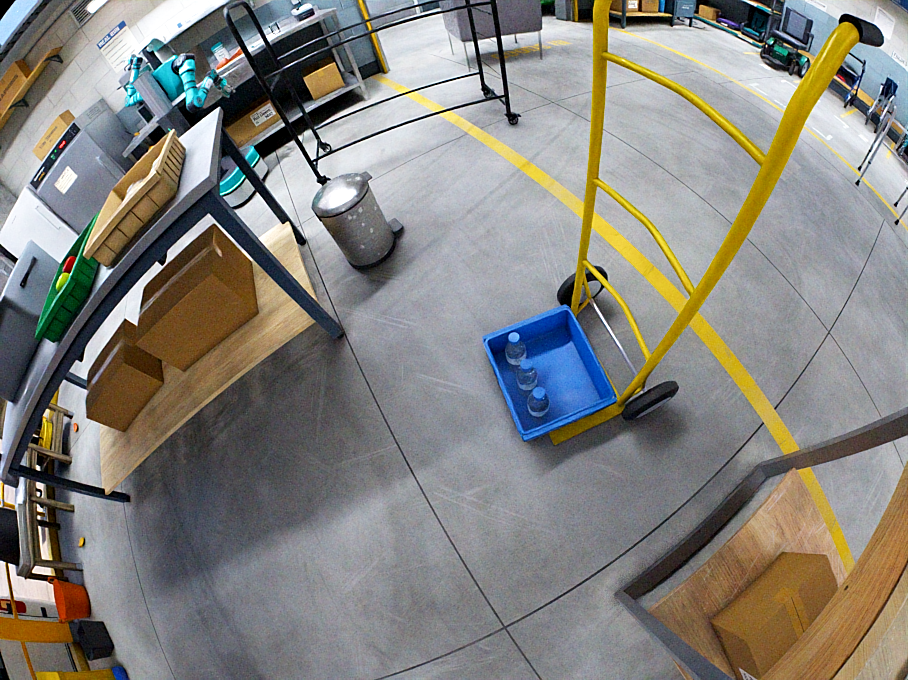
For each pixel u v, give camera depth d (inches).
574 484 39.95
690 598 25.51
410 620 36.38
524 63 86.84
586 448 41.35
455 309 52.36
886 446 28.33
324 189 47.51
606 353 45.56
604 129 65.38
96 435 60.34
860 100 60.93
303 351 54.70
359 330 54.10
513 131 69.10
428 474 43.61
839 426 33.04
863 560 8.65
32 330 23.21
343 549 41.31
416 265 57.14
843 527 27.16
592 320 47.78
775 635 15.90
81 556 46.64
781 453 34.79
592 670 29.99
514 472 41.87
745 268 46.30
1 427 34.19
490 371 47.57
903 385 30.08
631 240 51.99
